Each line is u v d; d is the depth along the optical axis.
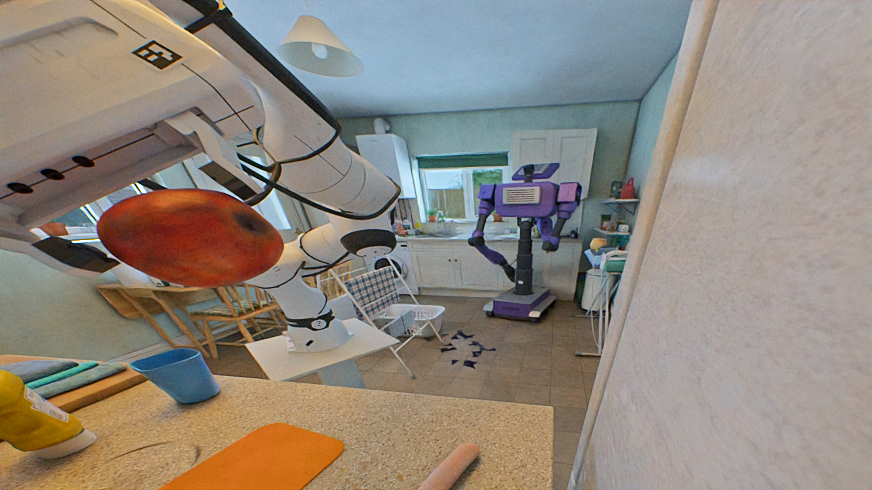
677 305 0.166
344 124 3.077
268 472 0.320
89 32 0.132
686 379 0.147
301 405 0.434
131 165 0.154
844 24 0.080
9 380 0.303
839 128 0.078
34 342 1.573
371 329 1.000
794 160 0.092
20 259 1.507
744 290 0.110
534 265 3.111
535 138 2.650
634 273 0.266
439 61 1.908
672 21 1.519
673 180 0.190
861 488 0.065
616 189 2.864
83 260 0.133
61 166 0.136
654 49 1.783
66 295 1.662
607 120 2.718
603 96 2.515
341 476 0.317
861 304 0.069
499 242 3.021
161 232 0.134
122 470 0.326
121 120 0.132
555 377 1.817
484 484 0.306
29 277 1.538
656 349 0.191
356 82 2.208
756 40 0.118
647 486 0.183
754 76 0.117
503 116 2.823
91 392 0.440
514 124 2.847
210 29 0.224
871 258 0.067
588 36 1.645
